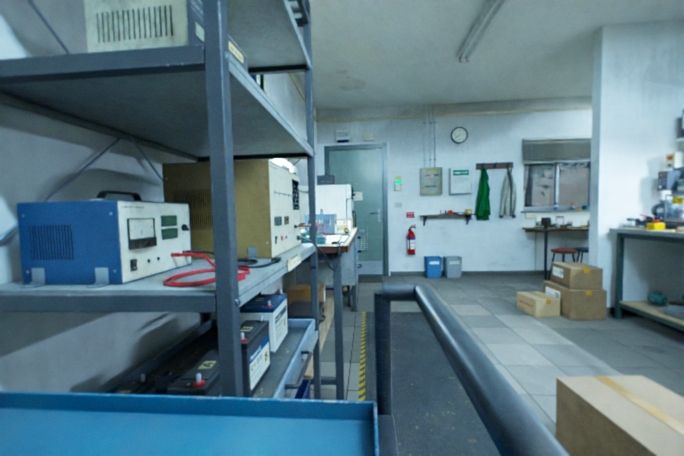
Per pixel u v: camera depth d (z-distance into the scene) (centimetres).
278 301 121.4
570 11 262.9
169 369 103.4
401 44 308.4
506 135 475.9
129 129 95.2
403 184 493.3
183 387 62.7
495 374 17.2
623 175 289.5
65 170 81.7
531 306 299.5
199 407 41.7
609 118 287.7
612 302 296.9
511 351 225.0
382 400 39.9
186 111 80.1
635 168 288.3
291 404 40.6
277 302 120.1
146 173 111.8
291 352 114.0
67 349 81.4
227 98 52.5
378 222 500.1
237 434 38.1
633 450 90.7
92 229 61.9
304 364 100.3
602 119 288.3
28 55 73.3
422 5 250.8
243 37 113.5
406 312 316.5
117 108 76.8
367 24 274.3
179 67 52.3
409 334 259.7
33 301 56.4
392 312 317.3
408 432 144.2
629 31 282.1
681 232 220.1
